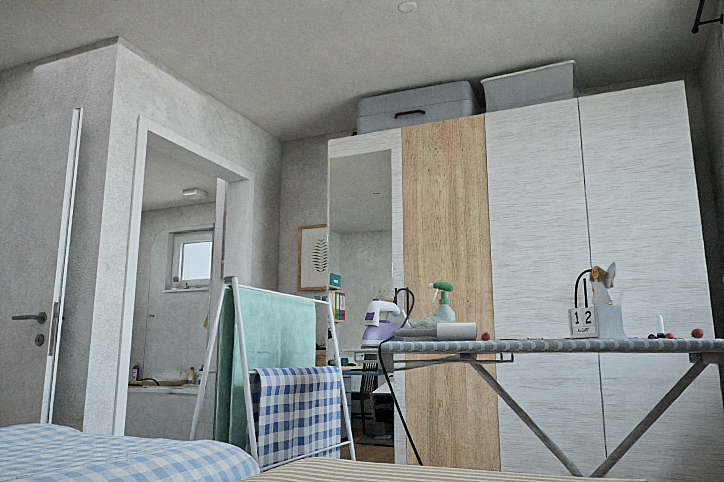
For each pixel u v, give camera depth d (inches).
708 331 94.44
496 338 108.17
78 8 103.03
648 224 101.02
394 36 111.94
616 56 119.31
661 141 102.59
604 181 105.32
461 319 111.53
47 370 96.83
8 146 112.78
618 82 130.59
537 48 116.24
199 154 130.49
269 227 156.80
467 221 114.59
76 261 105.12
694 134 122.60
